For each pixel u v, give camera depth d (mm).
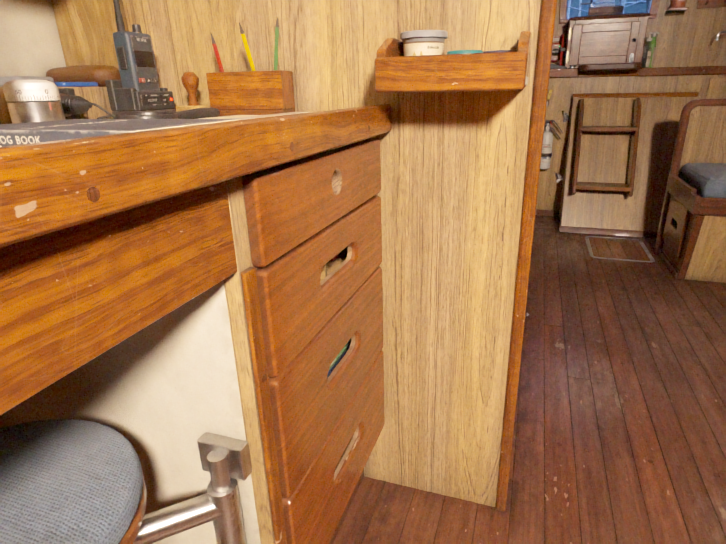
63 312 300
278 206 509
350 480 833
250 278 486
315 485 681
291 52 842
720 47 3037
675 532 977
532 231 812
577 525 997
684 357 1600
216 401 552
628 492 1075
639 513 1022
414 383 1000
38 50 917
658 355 1615
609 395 1412
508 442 967
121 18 808
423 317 940
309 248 590
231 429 560
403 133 829
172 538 675
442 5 743
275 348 533
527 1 706
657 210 2848
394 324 966
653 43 3069
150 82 857
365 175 761
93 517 440
